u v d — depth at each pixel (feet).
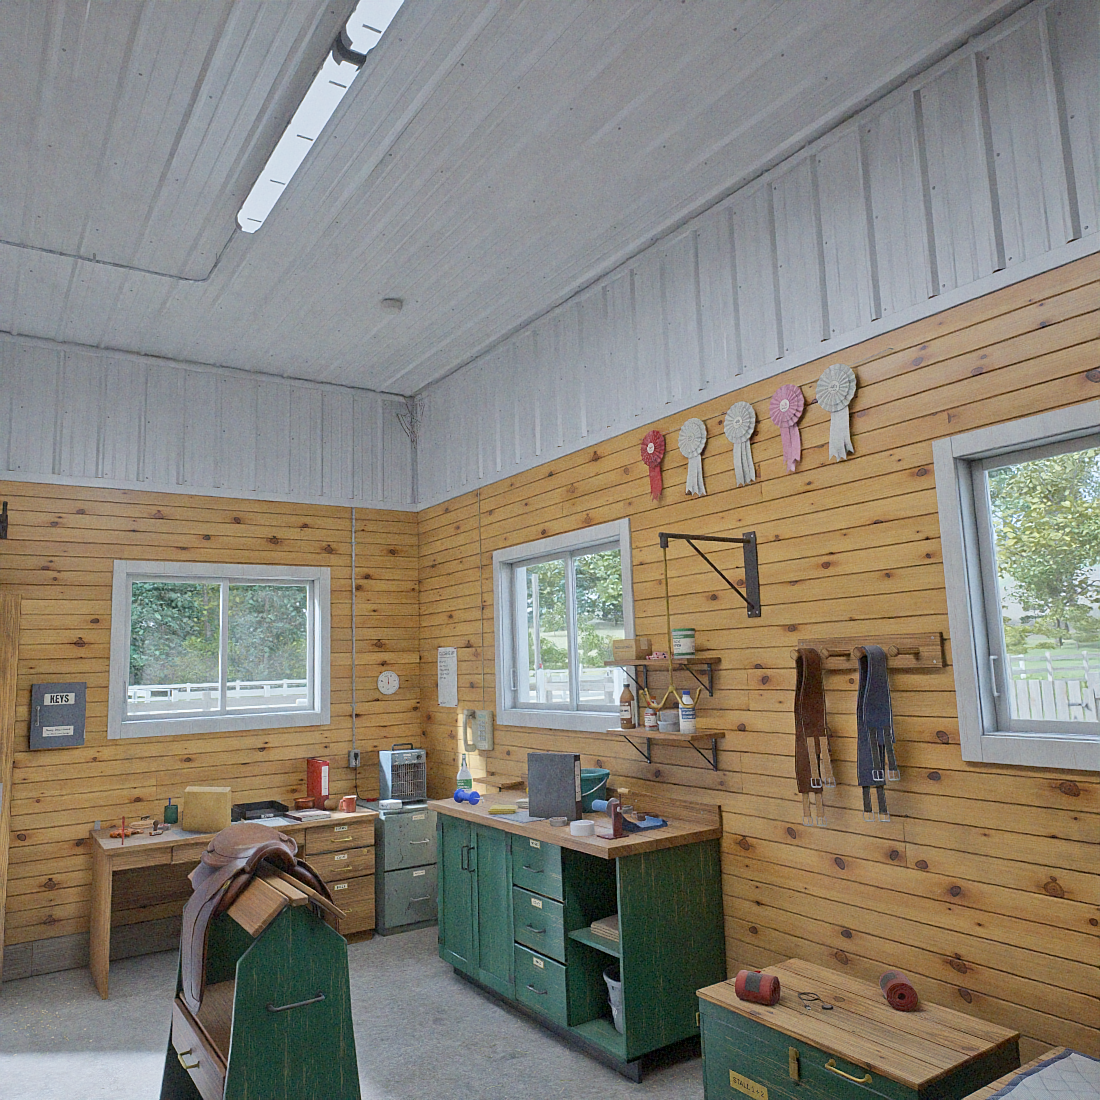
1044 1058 7.707
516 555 16.908
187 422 18.225
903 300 10.057
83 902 16.057
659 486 13.394
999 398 9.055
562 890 11.954
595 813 13.438
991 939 8.855
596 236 13.494
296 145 10.315
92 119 10.344
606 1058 11.379
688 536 11.191
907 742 9.757
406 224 13.054
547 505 16.179
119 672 16.841
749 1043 8.909
